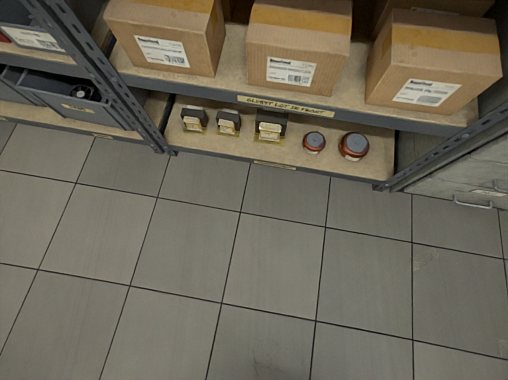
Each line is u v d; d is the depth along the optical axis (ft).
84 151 3.367
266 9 1.610
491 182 2.420
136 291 2.870
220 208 3.178
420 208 3.220
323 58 1.567
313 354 2.717
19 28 1.777
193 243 3.039
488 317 2.861
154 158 3.356
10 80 2.724
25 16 1.978
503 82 1.853
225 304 2.853
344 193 3.260
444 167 2.375
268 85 1.876
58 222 3.091
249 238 3.069
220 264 2.974
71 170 3.284
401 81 1.623
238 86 1.906
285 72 1.725
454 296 2.917
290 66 1.667
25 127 3.453
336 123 3.186
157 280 2.908
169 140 3.073
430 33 1.573
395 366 2.702
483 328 2.827
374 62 1.802
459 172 2.340
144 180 3.263
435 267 3.008
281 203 3.206
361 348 2.743
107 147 3.390
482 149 1.984
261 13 1.600
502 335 2.812
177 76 1.923
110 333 2.744
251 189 3.253
